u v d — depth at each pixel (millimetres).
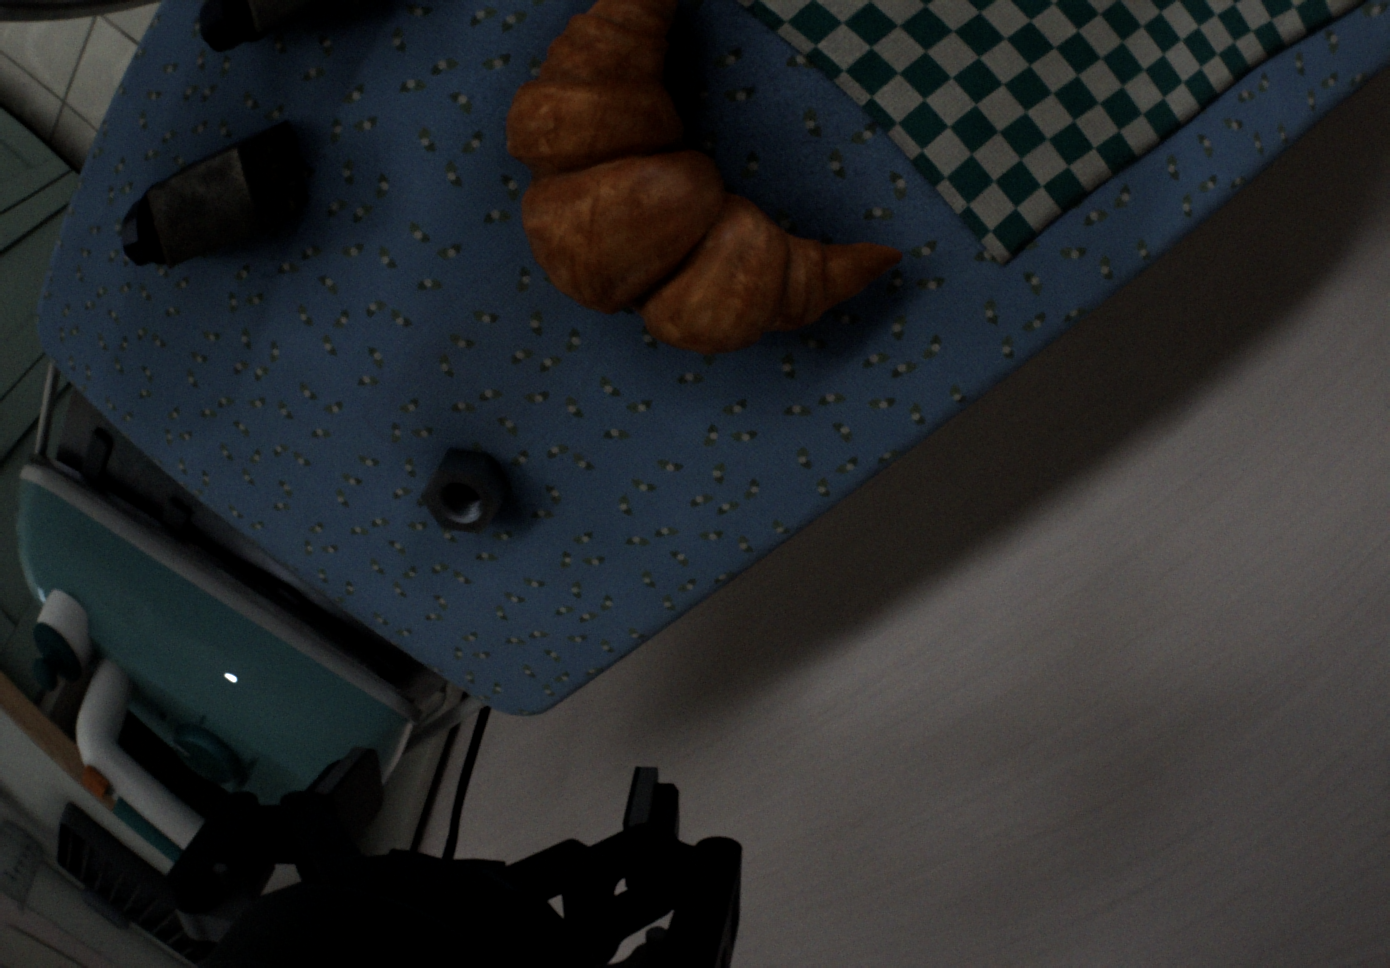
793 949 459
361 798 246
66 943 887
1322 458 357
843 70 249
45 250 935
